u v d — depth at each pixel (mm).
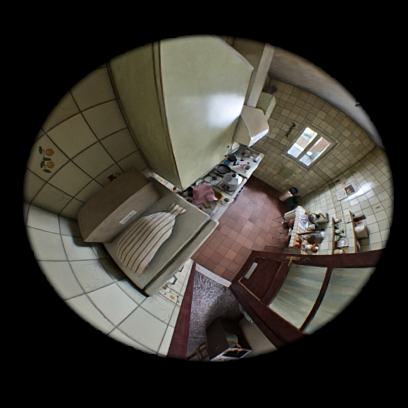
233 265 1446
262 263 1086
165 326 122
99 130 189
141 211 422
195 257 1483
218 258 1506
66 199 187
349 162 720
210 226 445
